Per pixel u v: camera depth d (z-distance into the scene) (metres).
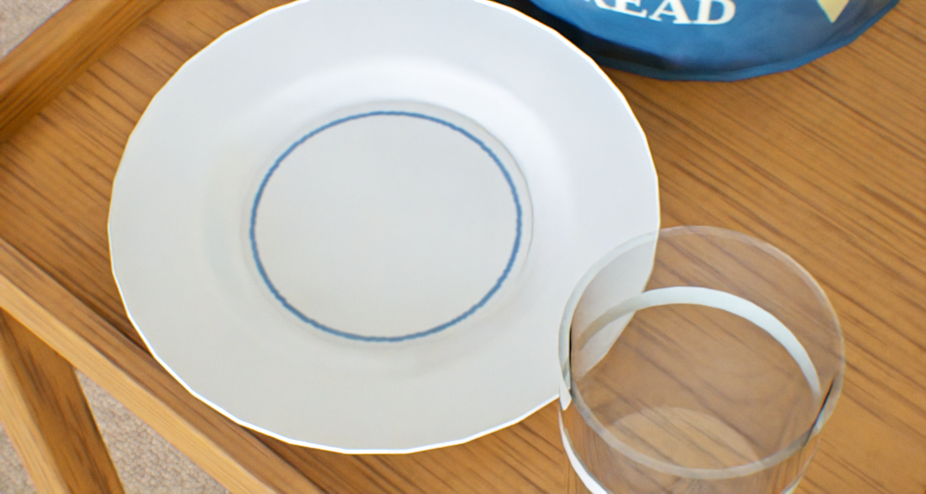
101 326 0.569
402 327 0.565
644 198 0.575
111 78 0.623
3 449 1.314
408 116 0.606
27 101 0.608
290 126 0.605
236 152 0.596
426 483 0.544
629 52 0.610
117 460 1.308
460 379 0.546
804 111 0.610
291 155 0.599
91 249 0.588
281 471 0.543
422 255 0.578
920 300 0.572
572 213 0.578
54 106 0.618
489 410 0.539
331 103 0.609
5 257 0.583
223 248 0.579
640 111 0.611
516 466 0.546
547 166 0.590
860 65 0.619
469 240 0.581
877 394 0.556
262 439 0.552
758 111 0.610
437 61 0.609
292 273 0.576
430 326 0.565
